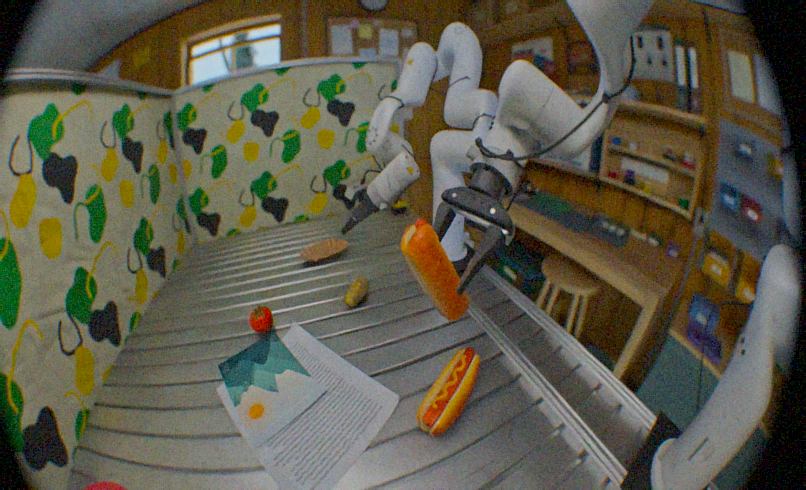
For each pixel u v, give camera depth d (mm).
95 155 297
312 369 413
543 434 271
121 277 419
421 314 541
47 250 142
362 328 515
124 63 885
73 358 183
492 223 314
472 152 333
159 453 211
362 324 520
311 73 907
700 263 486
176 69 1140
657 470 119
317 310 563
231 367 399
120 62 857
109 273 366
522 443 269
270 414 326
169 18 935
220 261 798
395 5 1503
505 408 325
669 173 618
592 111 176
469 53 538
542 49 1214
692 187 497
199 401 320
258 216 1045
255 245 910
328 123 1013
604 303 1126
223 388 355
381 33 1562
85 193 272
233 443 271
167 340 433
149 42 939
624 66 704
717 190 353
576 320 1355
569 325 941
